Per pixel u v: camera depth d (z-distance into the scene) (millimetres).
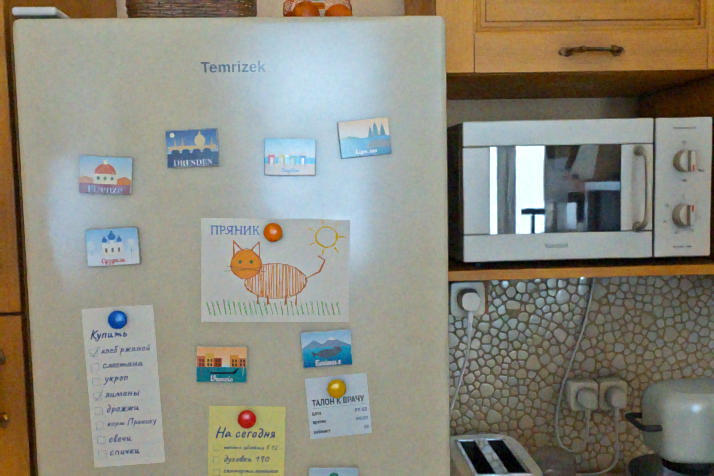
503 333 1695
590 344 1708
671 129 1292
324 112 999
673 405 1193
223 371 1013
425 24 997
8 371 1054
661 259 1398
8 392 1056
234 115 993
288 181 1004
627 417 1257
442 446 1045
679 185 1301
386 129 998
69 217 992
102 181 984
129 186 986
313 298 1018
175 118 989
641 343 1715
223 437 1027
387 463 1043
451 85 1404
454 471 1308
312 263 1014
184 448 1026
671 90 1507
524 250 1295
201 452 1028
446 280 1030
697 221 1308
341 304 1021
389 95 1002
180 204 999
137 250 994
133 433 1020
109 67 980
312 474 1031
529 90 1509
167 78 985
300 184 1005
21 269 1053
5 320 1048
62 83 978
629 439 1731
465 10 1246
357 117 1002
